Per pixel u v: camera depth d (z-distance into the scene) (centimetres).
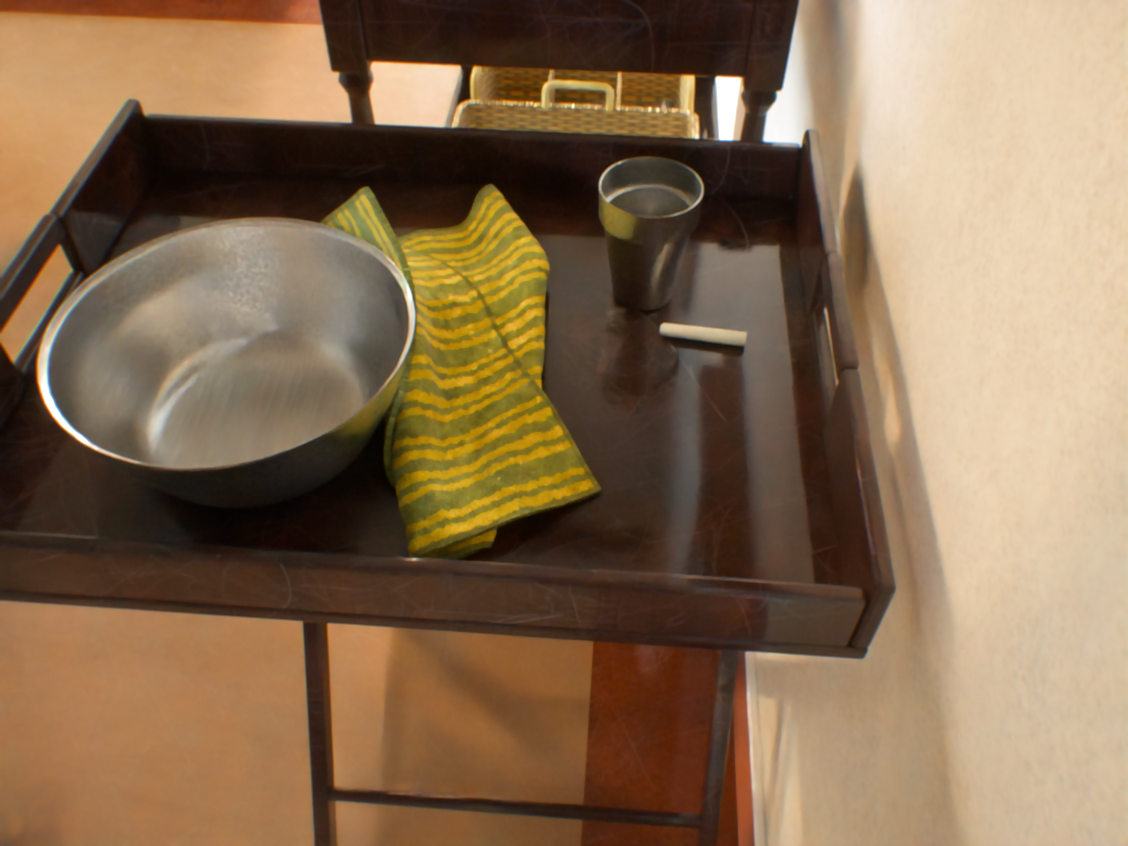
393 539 60.3
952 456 53.3
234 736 119.7
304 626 97.0
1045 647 40.9
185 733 119.9
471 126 141.4
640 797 115.1
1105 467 36.9
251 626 129.7
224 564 53.6
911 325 62.1
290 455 54.1
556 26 88.9
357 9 88.9
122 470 55.3
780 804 94.9
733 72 91.0
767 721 104.6
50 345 58.9
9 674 125.0
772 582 52.6
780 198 83.4
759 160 80.7
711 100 159.1
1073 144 41.1
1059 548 40.2
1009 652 44.5
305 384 68.8
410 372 63.5
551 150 81.4
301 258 68.0
